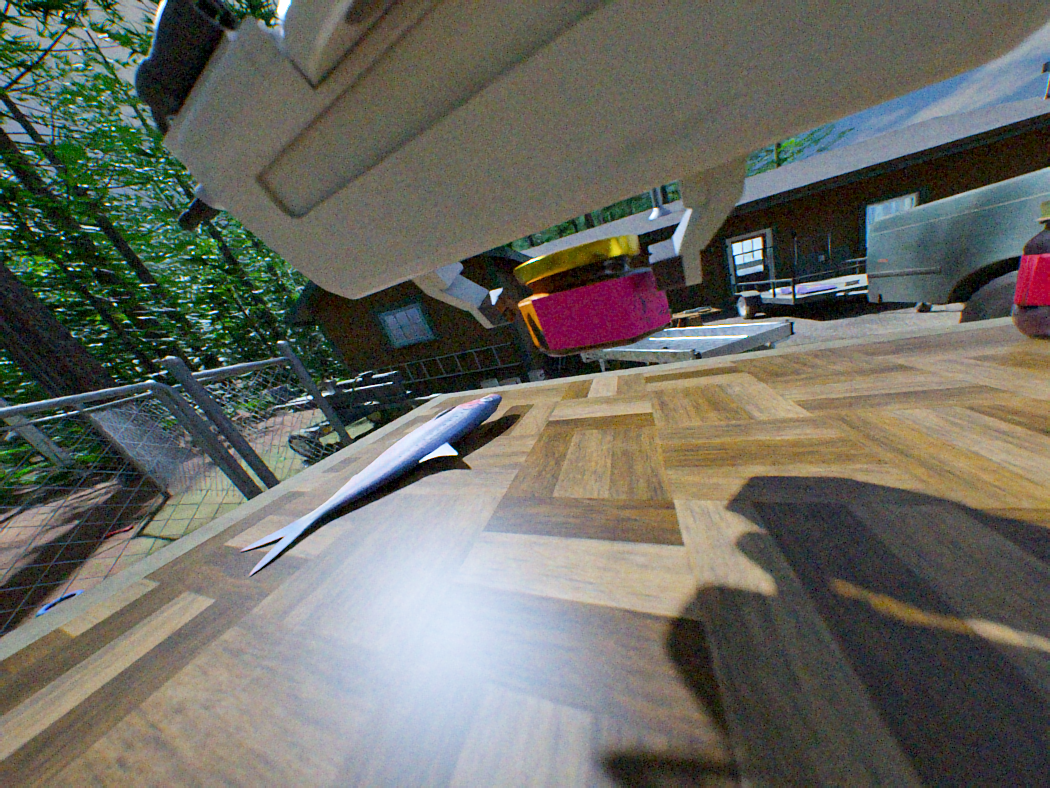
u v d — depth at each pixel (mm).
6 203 5086
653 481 165
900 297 2208
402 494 215
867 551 102
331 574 151
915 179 5601
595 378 418
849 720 67
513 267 4300
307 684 101
